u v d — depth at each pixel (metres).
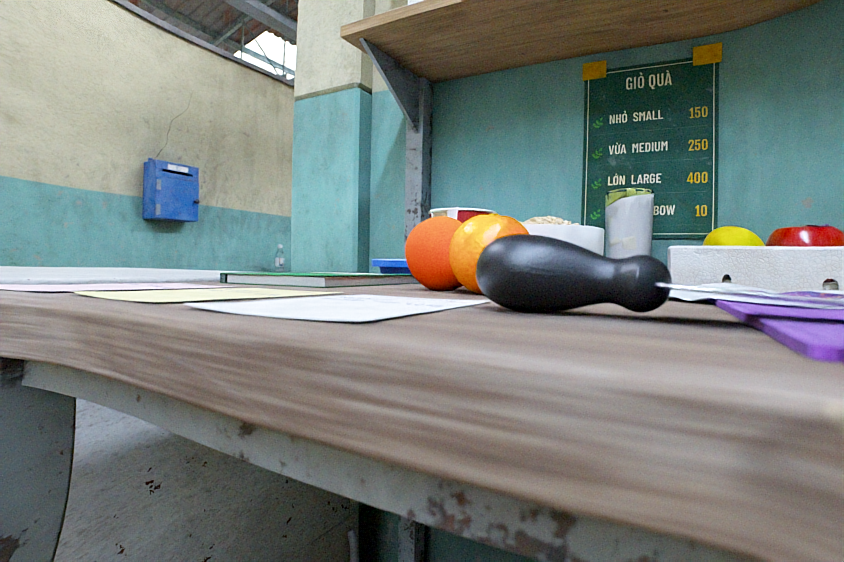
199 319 0.176
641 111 0.728
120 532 0.516
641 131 0.729
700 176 0.689
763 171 0.651
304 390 0.142
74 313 0.220
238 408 0.158
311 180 1.016
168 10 6.894
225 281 0.502
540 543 0.147
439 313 0.220
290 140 3.575
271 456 0.209
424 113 0.887
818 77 0.622
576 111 0.782
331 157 0.987
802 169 0.628
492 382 0.111
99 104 2.362
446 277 0.422
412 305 0.252
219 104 2.997
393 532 0.989
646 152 0.726
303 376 0.142
